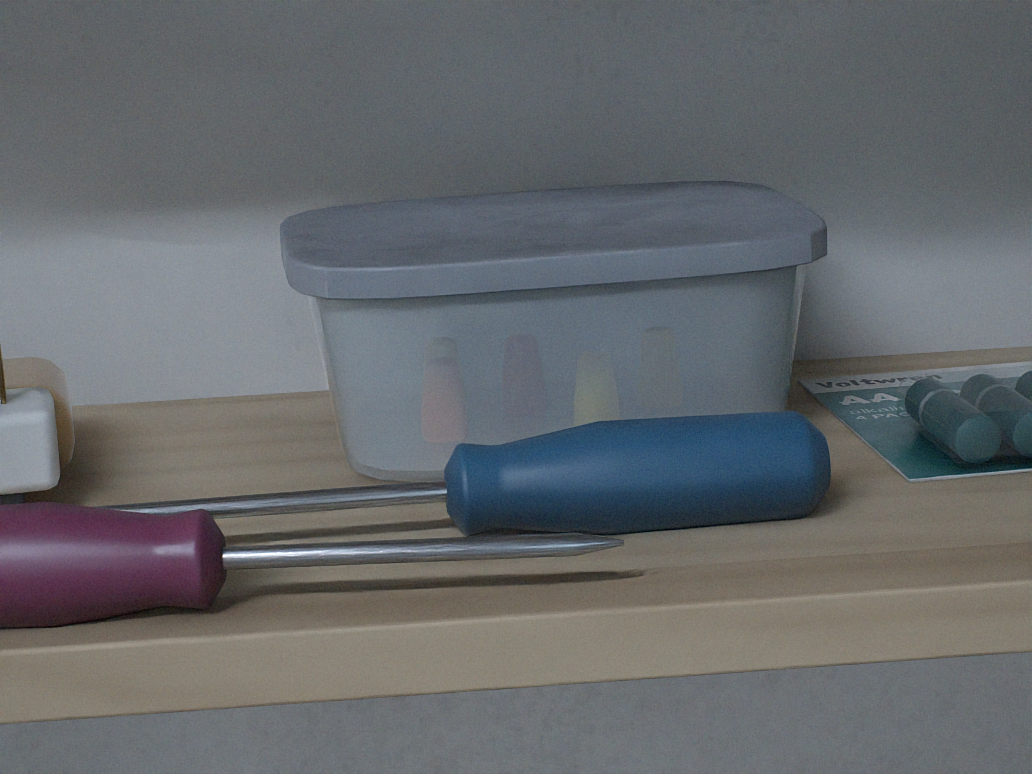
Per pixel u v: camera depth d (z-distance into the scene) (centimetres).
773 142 76.8
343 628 54.6
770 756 82.1
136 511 59.6
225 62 74.9
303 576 58.4
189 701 54.7
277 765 80.9
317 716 80.5
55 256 76.0
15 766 80.2
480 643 54.9
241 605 56.4
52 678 54.3
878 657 55.7
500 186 76.5
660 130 76.4
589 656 55.1
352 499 60.1
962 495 62.5
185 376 77.3
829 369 77.0
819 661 55.6
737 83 76.2
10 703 54.4
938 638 55.7
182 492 66.3
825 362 78.0
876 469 65.3
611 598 55.6
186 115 75.2
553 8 75.2
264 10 74.6
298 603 56.4
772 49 76.0
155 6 74.3
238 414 74.9
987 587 55.4
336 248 66.6
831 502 62.4
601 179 76.7
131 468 69.1
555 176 76.5
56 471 64.1
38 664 54.2
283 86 75.2
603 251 63.9
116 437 72.8
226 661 54.5
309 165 75.9
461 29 75.1
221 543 55.7
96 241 76.0
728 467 59.8
